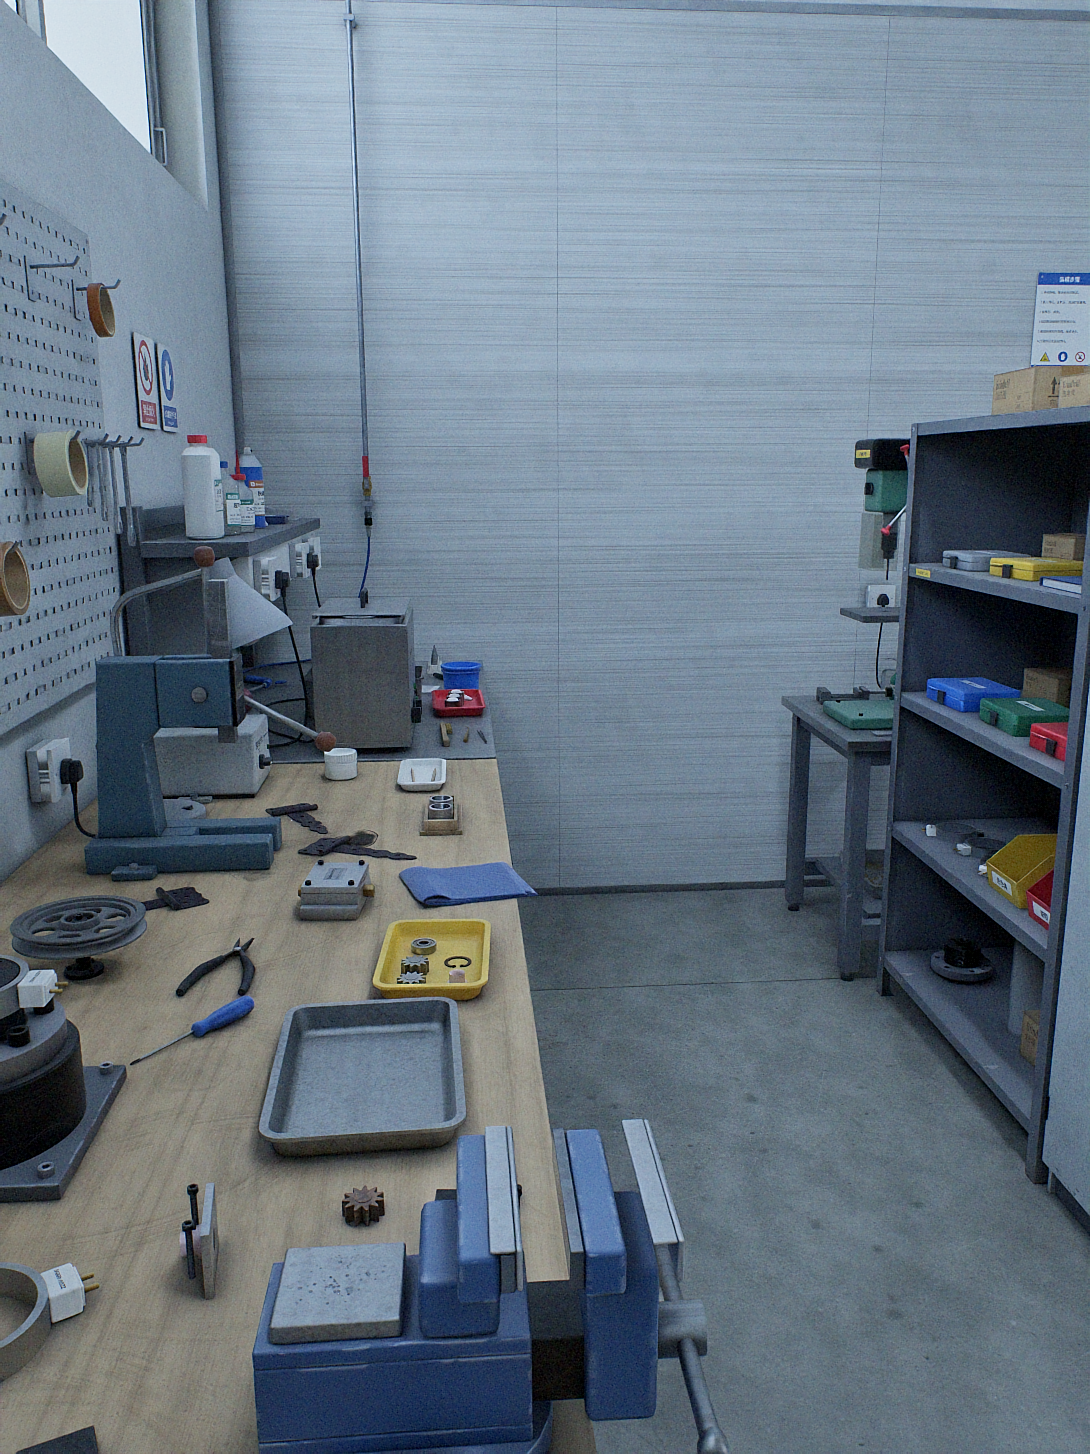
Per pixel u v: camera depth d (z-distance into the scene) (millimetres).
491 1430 685
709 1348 1946
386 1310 675
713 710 3933
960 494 2987
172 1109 1092
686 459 3742
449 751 2491
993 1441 1757
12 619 1714
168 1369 775
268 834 1775
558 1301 721
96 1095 1089
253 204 3472
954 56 3541
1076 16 3542
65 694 1937
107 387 2291
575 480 3728
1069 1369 1897
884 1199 2342
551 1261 880
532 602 3803
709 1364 1911
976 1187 2380
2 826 1721
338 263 3527
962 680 2969
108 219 2323
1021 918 2479
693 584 3833
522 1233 912
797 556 3841
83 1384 763
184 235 2984
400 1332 671
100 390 2166
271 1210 942
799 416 3741
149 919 1558
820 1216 2289
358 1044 1212
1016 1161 2469
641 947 3588
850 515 3825
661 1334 710
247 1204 950
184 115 3225
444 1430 683
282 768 2353
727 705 3934
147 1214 937
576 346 3637
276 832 1830
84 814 2041
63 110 2065
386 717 2449
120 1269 873
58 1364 780
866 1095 2732
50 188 1989
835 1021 3100
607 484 3739
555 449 3701
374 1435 680
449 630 3801
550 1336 692
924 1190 2371
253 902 1619
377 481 3678
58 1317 816
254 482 2833
